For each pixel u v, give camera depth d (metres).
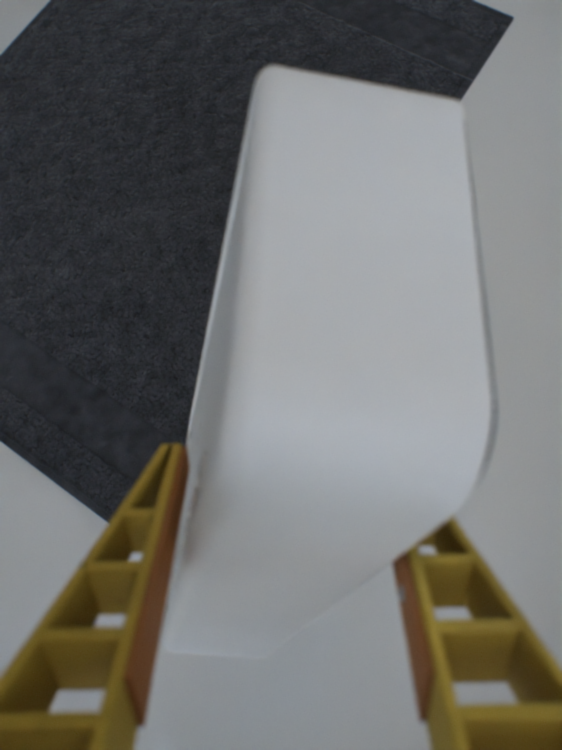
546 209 0.493
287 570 0.105
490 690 0.402
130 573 0.097
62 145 0.534
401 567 0.099
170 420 0.461
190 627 0.151
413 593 0.092
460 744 0.072
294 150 0.096
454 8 0.547
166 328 0.481
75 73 0.554
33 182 0.526
